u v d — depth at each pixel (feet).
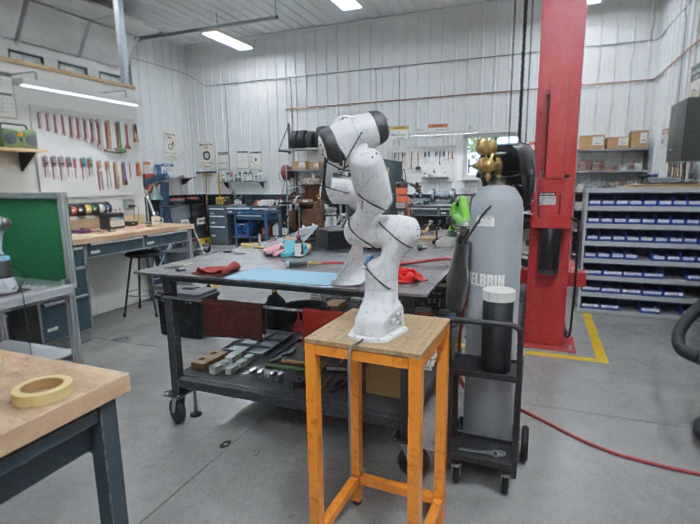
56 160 14.252
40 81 12.383
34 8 22.688
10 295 8.870
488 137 27.330
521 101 11.937
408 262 8.221
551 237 11.529
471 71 27.011
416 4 26.432
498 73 26.507
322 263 8.108
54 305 12.217
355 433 6.276
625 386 10.058
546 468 7.250
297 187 32.280
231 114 33.273
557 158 11.132
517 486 6.834
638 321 14.575
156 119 31.752
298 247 9.094
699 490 6.701
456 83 27.420
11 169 13.116
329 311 6.823
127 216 16.832
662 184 14.271
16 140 12.580
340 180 5.766
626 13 23.856
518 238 6.674
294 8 26.800
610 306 15.295
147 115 31.012
